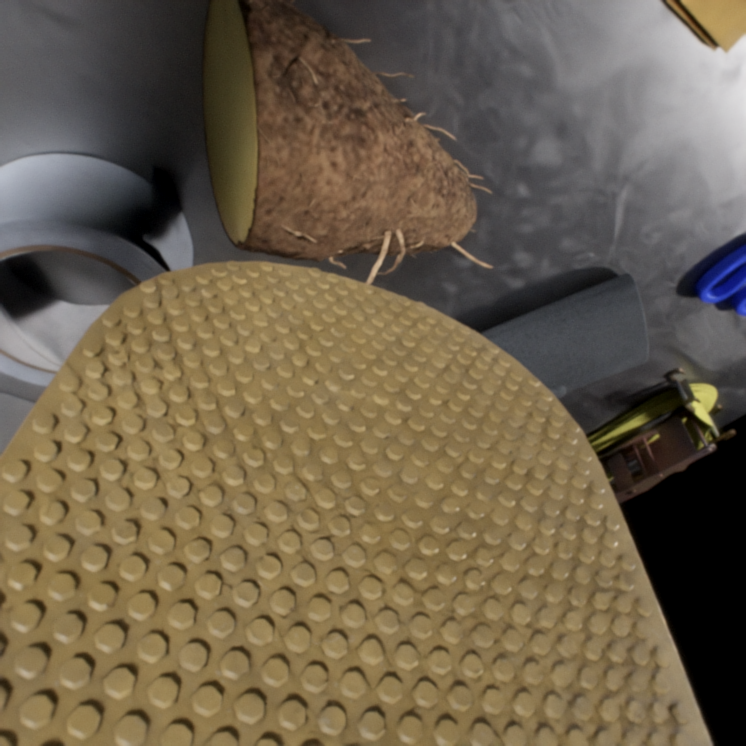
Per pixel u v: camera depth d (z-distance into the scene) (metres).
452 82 0.230
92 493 0.063
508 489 0.093
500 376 0.121
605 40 0.222
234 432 0.080
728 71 0.240
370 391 0.100
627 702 0.067
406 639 0.065
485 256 0.318
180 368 0.087
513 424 0.108
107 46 0.191
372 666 0.061
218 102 0.190
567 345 0.352
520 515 0.088
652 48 0.227
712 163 0.285
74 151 0.223
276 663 0.056
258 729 0.051
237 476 0.074
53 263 0.267
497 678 0.065
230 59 0.171
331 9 0.197
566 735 0.061
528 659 0.068
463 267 0.322
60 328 0.278
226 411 0.083
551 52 0.224
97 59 0.194
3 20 0.175
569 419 0.118
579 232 0.314
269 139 0.162
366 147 0.186
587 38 0.220
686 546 1.253
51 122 0.210
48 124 0.210
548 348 0.353
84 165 0.221
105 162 0.228
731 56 0.234
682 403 0.496
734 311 0.404
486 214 0.293
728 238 0.337
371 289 0.129
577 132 0.259
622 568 0.088
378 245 0.223
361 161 0.186
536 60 0.226
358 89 0.183
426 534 0.079
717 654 1.062
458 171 0.234
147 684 0.050
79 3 0.177
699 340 0.429
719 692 0.975
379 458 0.088
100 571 0.057
